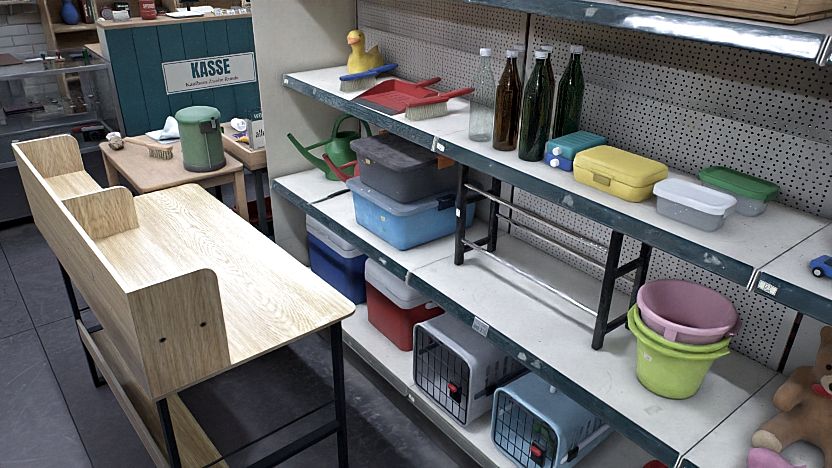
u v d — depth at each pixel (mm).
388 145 2231
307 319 1758
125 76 3819
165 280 1375
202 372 1530
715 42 1172
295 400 2517
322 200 2574
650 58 1785
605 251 1608
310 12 2601
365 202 2276
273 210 2851
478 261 2154
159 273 1670
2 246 3600
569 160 1676
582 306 1730
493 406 2005
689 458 1394
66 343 2818
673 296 1615
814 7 1141
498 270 2102
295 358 2751
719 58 1553
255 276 1957
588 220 2130
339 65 2782
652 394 1573
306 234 3018
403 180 2495
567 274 2087
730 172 1533
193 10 4199
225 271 1981
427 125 2034
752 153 1633
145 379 1448
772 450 1320
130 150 2866
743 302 1683
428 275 2066
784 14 1116
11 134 4074
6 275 3322
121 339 1545
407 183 2512
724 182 1468
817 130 1425
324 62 2729
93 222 1813
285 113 2704
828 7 1179
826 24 1141
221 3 5893
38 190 1936
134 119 3946
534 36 1991
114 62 3752
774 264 1265
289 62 2626
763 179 1485
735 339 1732
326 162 2485
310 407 2483
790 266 1259
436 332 2132
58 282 3269
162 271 1680
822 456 1404
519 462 1985
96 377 2545
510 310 1893
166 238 2170
